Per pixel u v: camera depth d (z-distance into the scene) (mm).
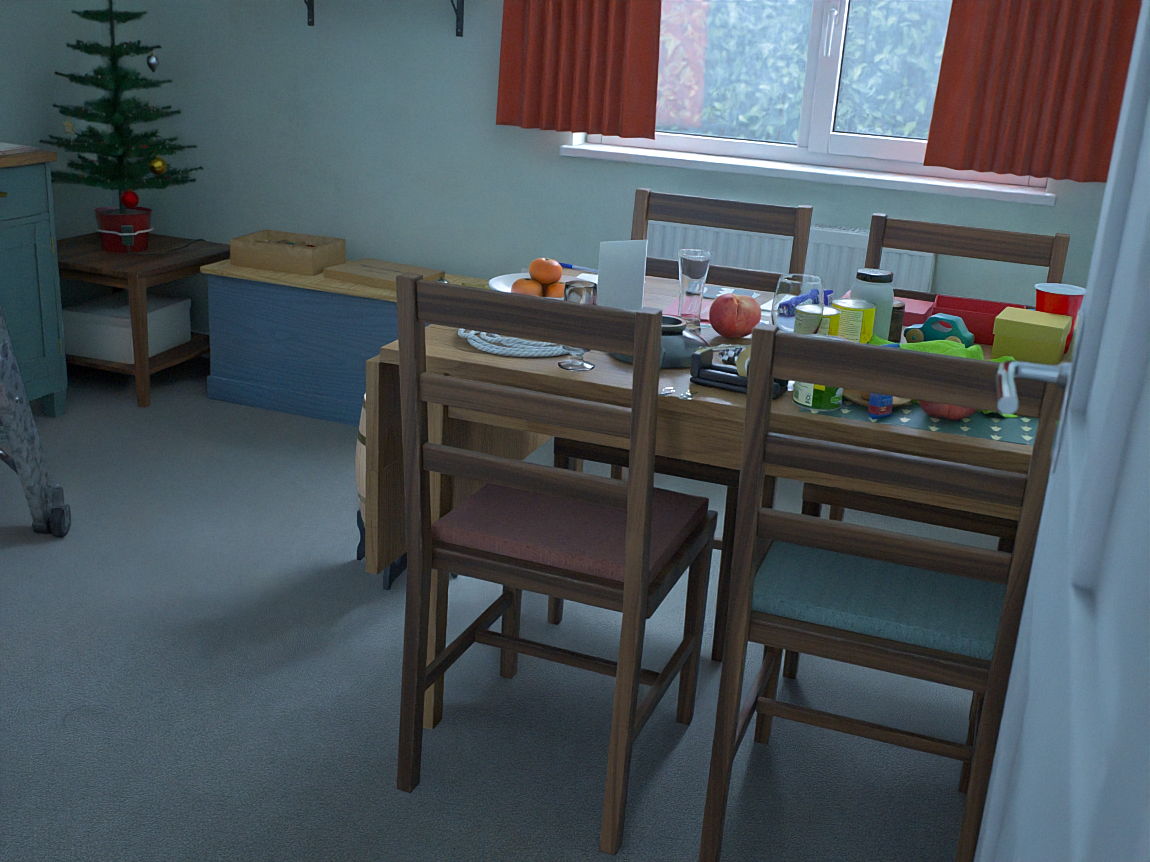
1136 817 372
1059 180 3391
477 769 2237
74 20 4237
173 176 4161
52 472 3449
